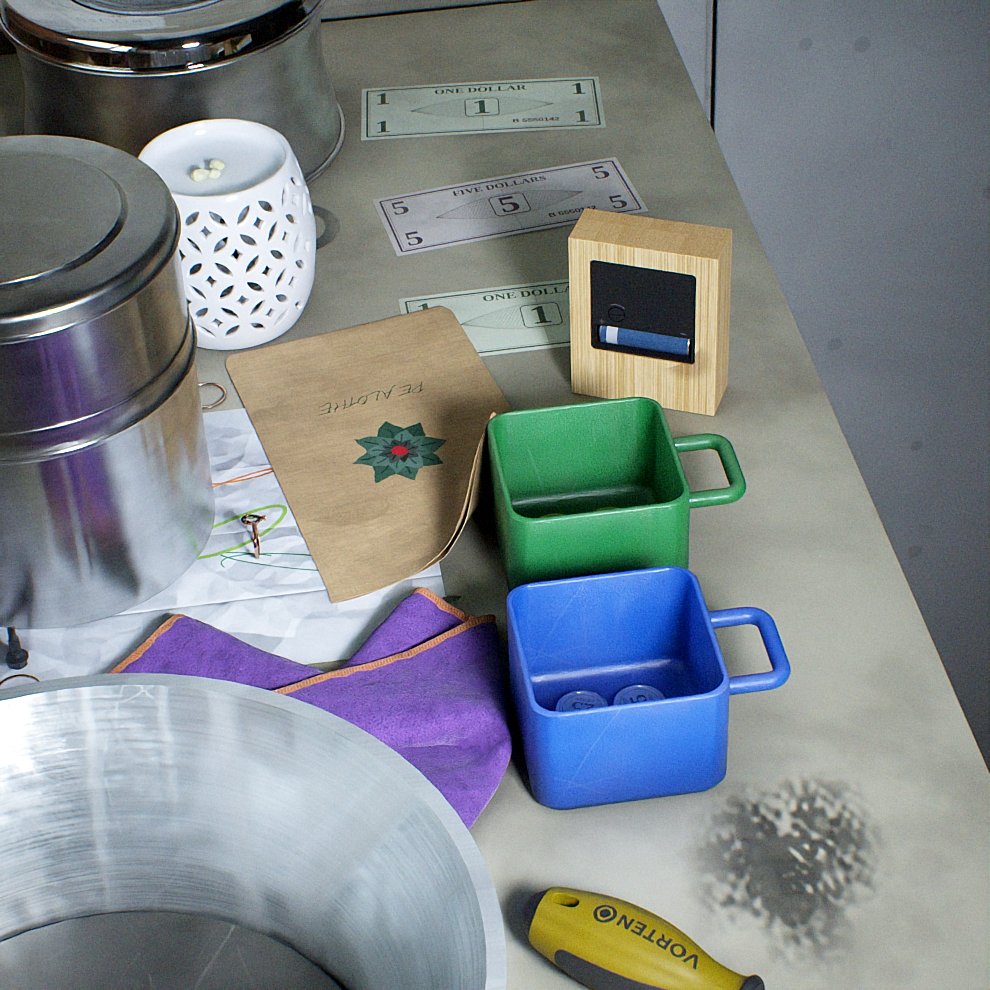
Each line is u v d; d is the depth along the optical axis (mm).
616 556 1135
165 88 1391
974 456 2018
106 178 1124
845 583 1165
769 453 1247
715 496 1146
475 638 1123
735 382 1297
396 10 1663
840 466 1236
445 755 1076
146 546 1153
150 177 1129
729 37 1732
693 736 1032
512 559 1136
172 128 1411
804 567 1175
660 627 1106
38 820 819
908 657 1122
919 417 1982
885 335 1923
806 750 1078
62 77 1404
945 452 2010
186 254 1287
